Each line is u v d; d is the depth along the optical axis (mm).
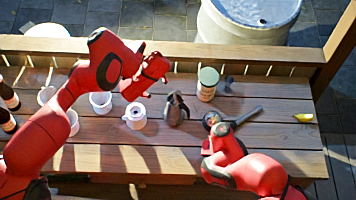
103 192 1998
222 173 1165
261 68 1908
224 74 1874
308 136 1724
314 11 3341
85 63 1131
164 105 1762
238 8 2139
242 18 2102
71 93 1118
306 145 1700
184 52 1790
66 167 1579
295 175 1623
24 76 1797
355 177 2558
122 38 3054
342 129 2746
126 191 2008
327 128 2740
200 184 2053
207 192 2032
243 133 1712
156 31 3113
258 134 1714
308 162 1658
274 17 2120
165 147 1653
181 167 1610
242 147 1317
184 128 1707
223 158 1296
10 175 914
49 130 932
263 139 1703
